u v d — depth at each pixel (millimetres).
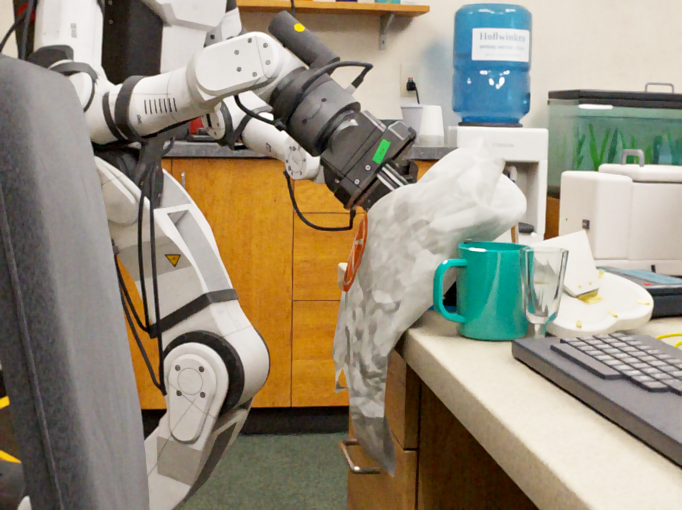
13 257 602
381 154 1208
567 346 943
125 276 3034
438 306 1061
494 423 808
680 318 1213
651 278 1252
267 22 3509
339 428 3265
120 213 1586
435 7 3583
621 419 760
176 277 1610
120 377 785
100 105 1302
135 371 3077
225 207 3049
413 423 1250
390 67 3590
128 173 1623
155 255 1498
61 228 656
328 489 2738
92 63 1347
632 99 3355
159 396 3098
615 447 721
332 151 1225
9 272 604
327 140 1233
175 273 1609
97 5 1370
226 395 1586
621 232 1504
